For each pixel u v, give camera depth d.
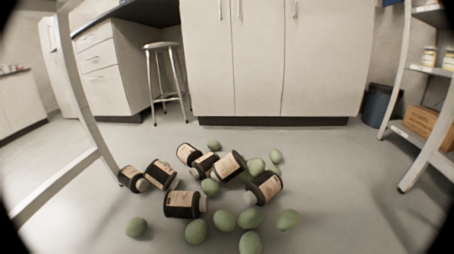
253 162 0.460
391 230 0.195
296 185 0.443
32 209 0.122
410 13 0.285
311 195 0.392
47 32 0.699
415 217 0.183
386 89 0.597
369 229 0.229
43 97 1.351
